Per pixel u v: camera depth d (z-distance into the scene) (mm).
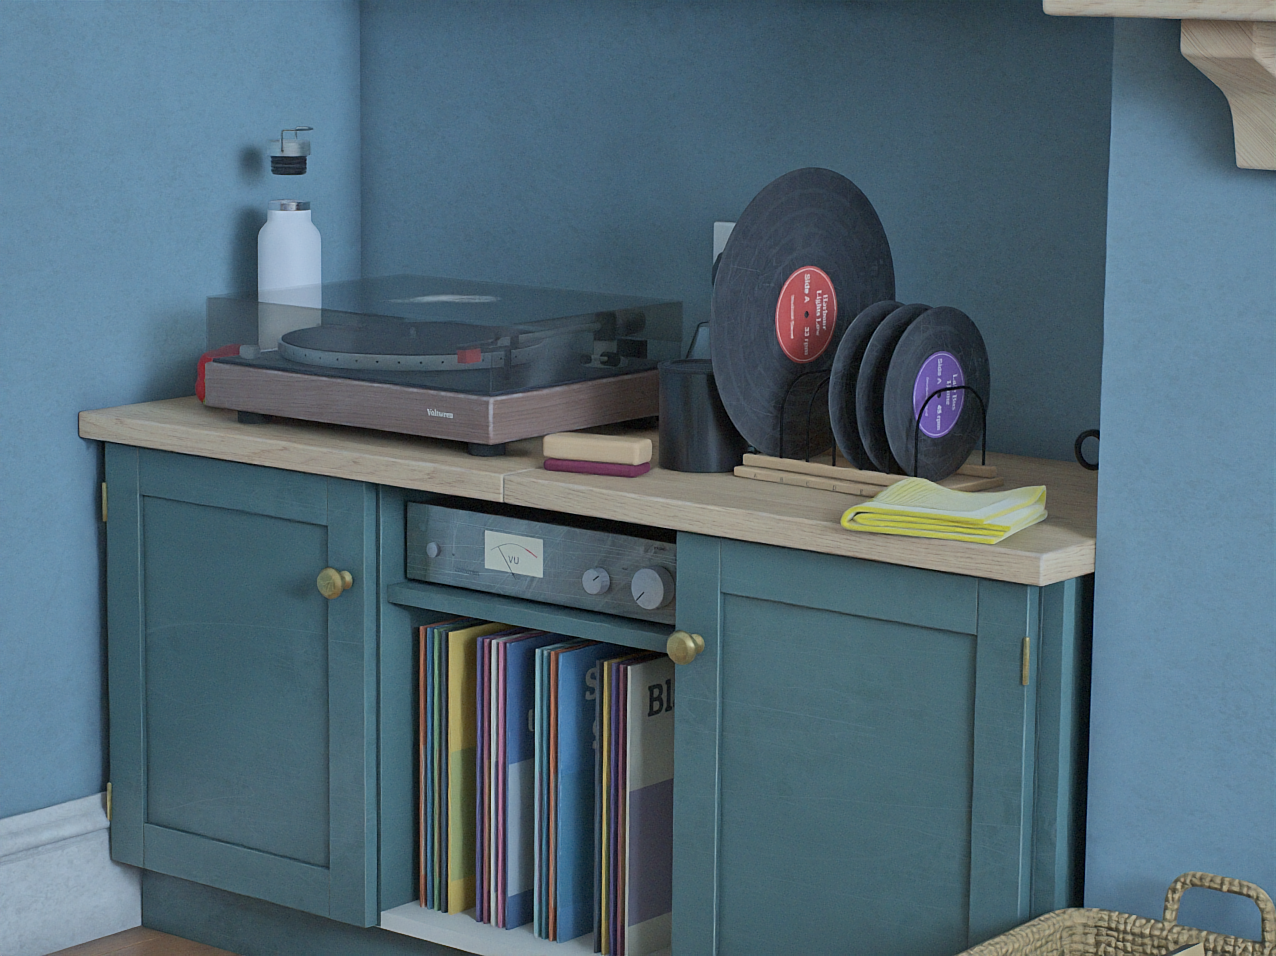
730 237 3226
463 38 3903
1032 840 3013
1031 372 3457
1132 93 2907
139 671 3732
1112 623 2988
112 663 3759
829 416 3378
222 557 3632
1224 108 2852
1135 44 2899
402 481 3409
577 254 3833
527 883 3518
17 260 3627
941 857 3063
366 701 3511
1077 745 3052
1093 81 3367
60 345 3690
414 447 3485
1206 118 2864
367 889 3546
